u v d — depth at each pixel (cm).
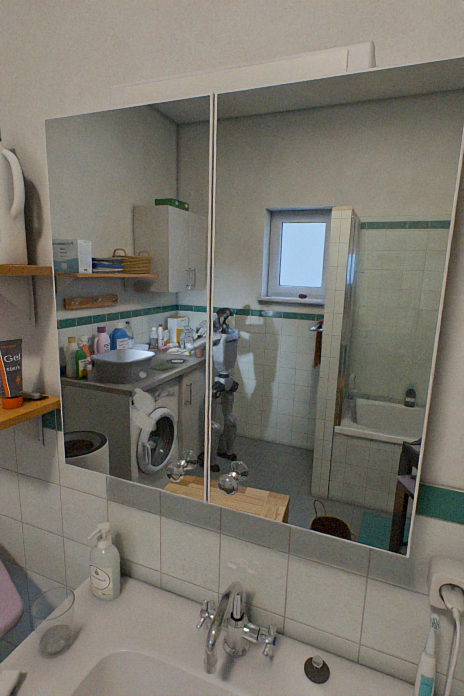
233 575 83.1
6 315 96.6
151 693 76.1
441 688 70.1
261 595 81.3
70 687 69.2
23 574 110.8
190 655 75.5
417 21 55.4
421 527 66.5
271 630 73.6
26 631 115.0
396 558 69.1
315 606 76.9
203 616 78.4
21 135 85.3
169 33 69.1
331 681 71.5
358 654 75.2
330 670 73.5
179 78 56.5
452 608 59.4
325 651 77.2
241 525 80.2
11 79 83.7
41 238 88.2
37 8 78.3
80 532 98.8
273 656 75.9
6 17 81.5
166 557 89.4
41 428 97.1
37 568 107.9
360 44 47.4
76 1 74.8
